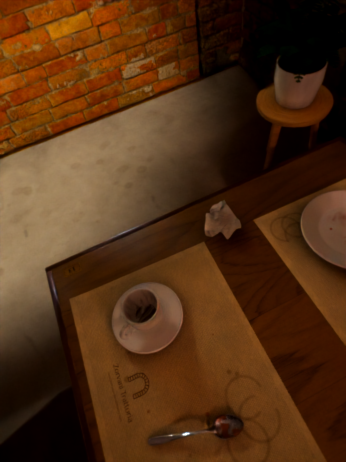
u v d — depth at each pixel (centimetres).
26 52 165.9
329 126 166.6
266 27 113.9
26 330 134.3
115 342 51.2
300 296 51.4
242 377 46.0
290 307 50.6
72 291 57.4
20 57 166.3
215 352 48.4
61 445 68.6
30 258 154.7
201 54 209.5
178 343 49.8
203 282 54.9
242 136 182.4
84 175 181.9
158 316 47.3
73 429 69.9
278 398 43.9
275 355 47.0
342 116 158.0
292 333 48.4
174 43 195.2
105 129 202.8
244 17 197.2
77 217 165.2
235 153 175.7
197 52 205.8
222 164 172.4
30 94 182.0
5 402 119.5
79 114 203.5
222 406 44.3
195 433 41.7
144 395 46.4
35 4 152.4
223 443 41.9
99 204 168.1
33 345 130.3
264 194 63.7
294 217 59.8
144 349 48.5
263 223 59.9
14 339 132.8
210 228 58.8
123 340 49.7
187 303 53.2
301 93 118.5
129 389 47.1
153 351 48.1
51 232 161.9
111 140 196.0
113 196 170.0
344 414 42.0
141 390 46.8
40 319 136.3
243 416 43.3
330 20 96.5
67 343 52.2
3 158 200.2
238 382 45.7
